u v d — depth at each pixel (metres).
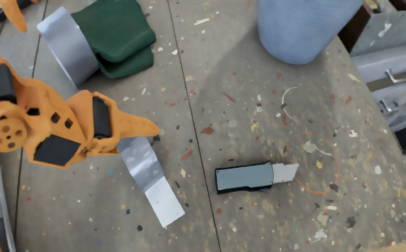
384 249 0.071
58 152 0.174
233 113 0.379
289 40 0.365
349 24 0.449
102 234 0.303
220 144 0.356
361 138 0.357
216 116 0.377
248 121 0.373
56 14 0.333
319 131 0.364
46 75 0.420
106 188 0.329
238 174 0.323
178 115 0.379
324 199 0.319
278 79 0.407
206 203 0.319
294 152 0.349
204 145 0.356
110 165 0.344
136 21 0.462
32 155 0.157
